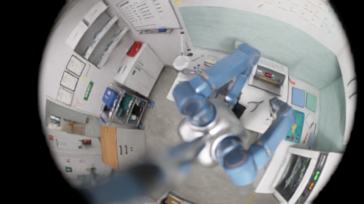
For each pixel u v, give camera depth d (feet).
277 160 2.148
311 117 2.173
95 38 2.884
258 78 3.069
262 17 1.792
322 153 0.723
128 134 4.961
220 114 1.706
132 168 0.166
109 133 4.178
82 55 2.773
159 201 3.235
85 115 8.241
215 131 1.638
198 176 4.833
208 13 2.411
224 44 3.412
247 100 3.078
